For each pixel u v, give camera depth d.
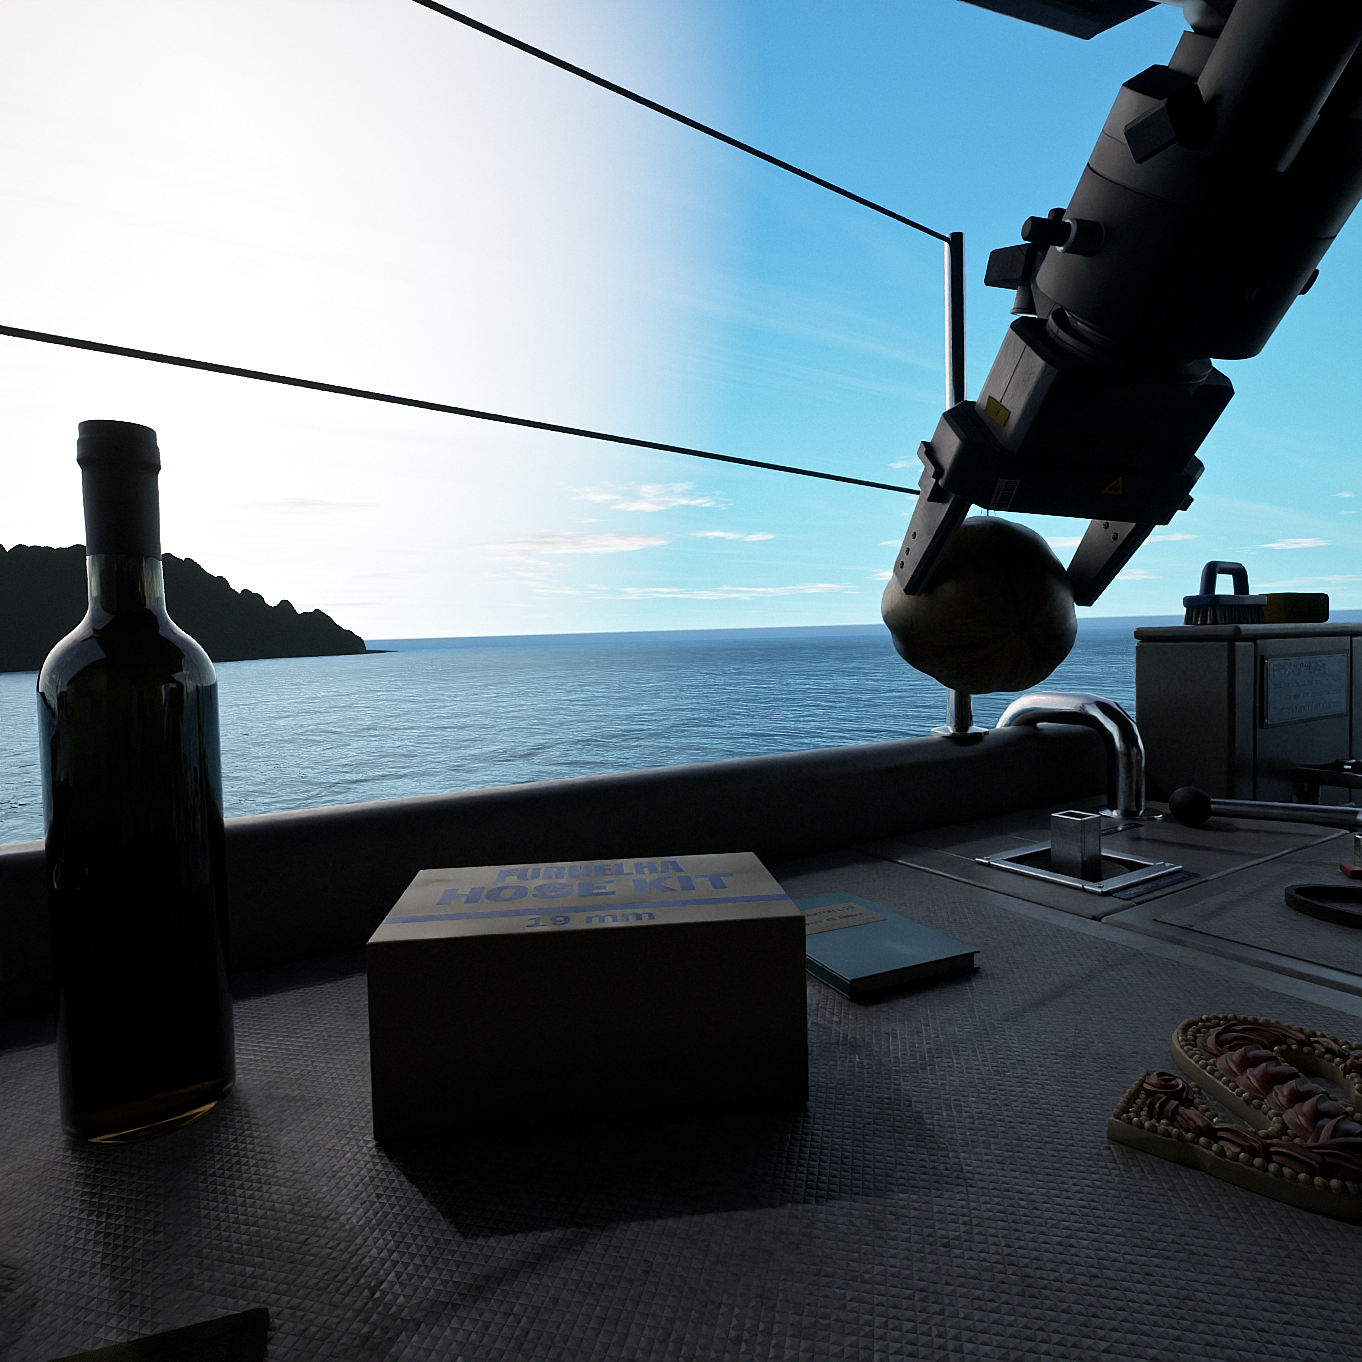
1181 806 0.928
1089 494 0.351
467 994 0.370
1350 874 0.719
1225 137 0.237
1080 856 0.761
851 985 0.500
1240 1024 0.430
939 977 0.528
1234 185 0.260
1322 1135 0.338
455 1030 0.370
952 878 0.763
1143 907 0.662
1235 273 0.275
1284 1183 0.316
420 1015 0.368
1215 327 0.287
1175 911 0.647
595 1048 0.377
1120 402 0.324
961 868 0.785
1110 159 0.285
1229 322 0.286
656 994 0.380
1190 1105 0.367
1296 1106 0.356
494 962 0.371
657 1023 0.380
